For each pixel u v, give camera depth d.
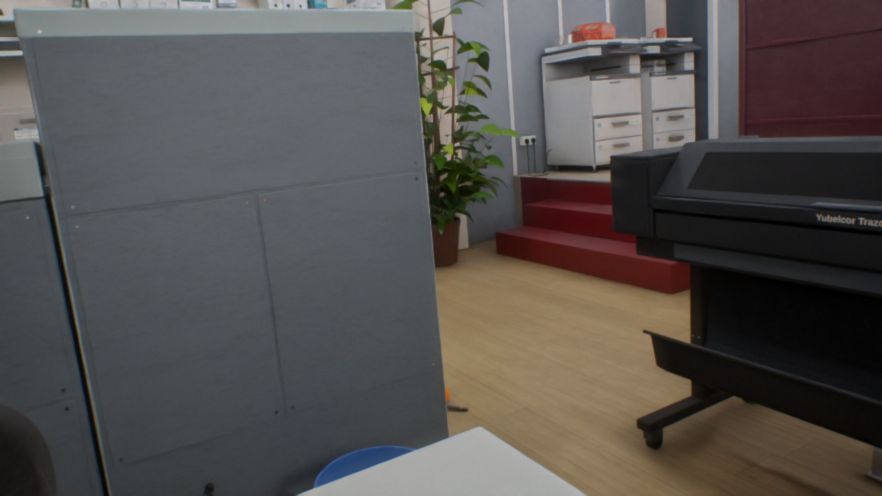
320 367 1.665
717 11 5.850
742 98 3.807
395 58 1.670
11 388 1.322
